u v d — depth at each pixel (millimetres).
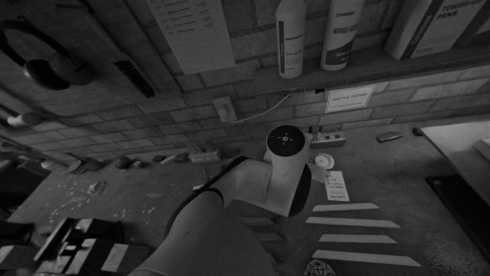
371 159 620
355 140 688
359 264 439
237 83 564
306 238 502
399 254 434
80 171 922
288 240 509
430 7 305
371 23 414
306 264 462
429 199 499
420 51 371
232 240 111
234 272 90
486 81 538
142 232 628
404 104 623
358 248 460
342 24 335
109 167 918
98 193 801
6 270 647
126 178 833
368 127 716
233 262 95
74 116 717
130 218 679
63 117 723
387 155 616
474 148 426
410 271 410
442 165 552
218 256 95
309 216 540
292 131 277
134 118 719
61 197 846
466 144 437
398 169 575
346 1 306
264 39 449
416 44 358
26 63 435
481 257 400
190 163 805
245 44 460
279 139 276
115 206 735
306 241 497
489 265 389
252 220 556
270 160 476
